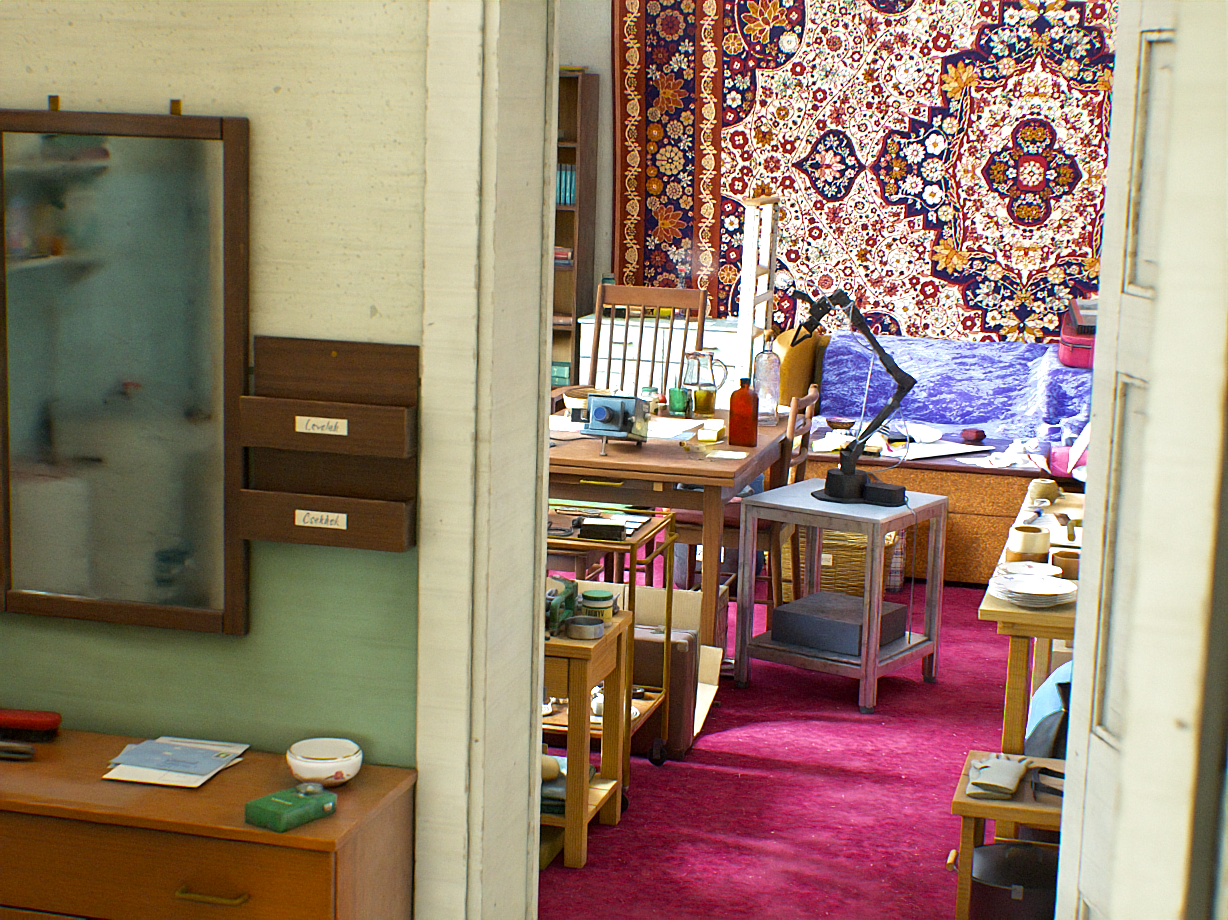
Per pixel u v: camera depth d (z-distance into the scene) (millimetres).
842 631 6496
